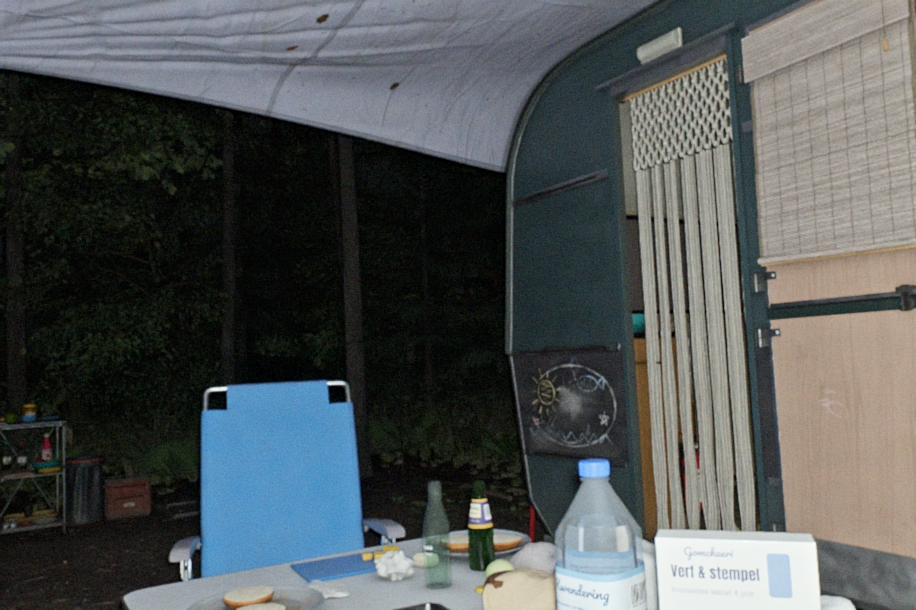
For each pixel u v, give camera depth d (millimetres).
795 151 2248
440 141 3312
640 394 2992
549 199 3334
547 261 3344
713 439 3998
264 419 2695
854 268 2106
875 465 2055
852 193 2088
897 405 2003
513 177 3555
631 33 2923
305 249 13092
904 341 1986
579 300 3168
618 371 2977
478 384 11091
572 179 3207
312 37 2452
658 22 2809
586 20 2768
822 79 2177
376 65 2797
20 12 2126
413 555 1800
